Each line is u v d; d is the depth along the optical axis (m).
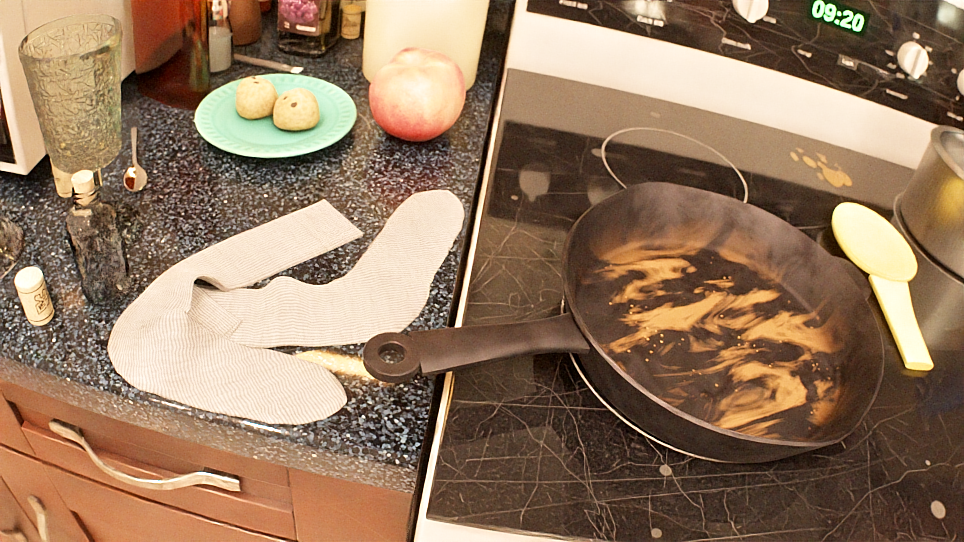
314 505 0.514
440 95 0.622
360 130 0.676
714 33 0.761
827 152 0.795
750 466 0.430
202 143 0.629
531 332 0.437
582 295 0.530
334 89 0.699
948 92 0.743
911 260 0.615
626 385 0.418
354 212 0.580
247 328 0.464
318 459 0.419
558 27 0.786
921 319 0.571
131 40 0.670
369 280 0.515
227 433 0.417
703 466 0.427
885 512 0.403
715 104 0.816
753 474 0.425
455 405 0.444
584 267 0.543
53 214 0.527
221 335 0.451
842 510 0.404
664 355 0.493
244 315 0.473
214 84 0.716
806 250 0.556
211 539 0.596
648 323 0.516
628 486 0.411
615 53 0.796
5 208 0.523
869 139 0.805
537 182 0.645
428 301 0.513
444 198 0.603
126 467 0.534
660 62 0.794
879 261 0.623
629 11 0.762
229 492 0.535
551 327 0.443
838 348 0.511
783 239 0.569
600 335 0.501
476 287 0.530
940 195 0.632
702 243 0.597
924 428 0.466
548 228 0.595
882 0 0.700
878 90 0.762
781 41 0.752
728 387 0.476
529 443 0.428
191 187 0.577
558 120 0.740
